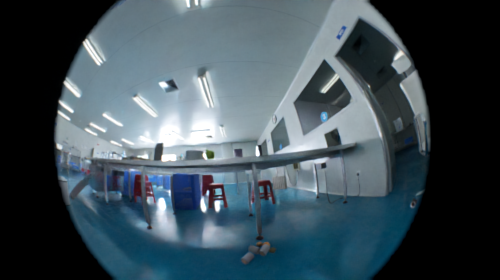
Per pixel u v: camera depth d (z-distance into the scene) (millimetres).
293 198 1714
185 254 401
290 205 1393
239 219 1160
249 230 853
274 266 314
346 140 1080
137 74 1284
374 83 1369
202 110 3315
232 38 1245
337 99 2837
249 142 7352
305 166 2211
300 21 796
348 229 346
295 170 2672
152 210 1072
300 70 1904
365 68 1103
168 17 542
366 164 705
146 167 924
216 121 4177
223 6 638
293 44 1304
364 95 640
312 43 1172
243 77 2203
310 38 1077
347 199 821
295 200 1571
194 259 371
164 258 277
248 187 1375
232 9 708
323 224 602
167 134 4739
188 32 956
